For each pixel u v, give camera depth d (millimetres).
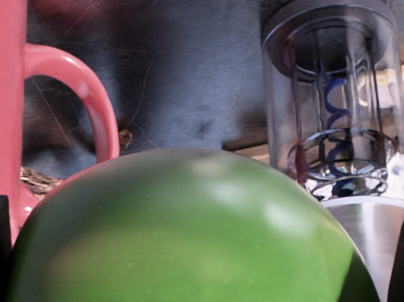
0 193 270
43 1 325
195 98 387
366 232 289
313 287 92
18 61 297
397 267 110
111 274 91
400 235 109
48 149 424
